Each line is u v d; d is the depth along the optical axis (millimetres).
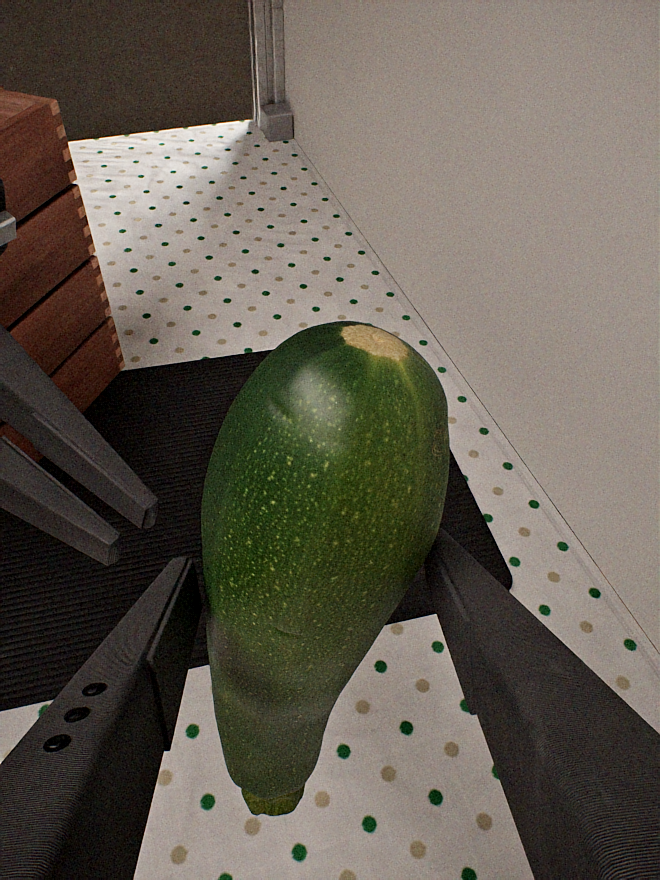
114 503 209
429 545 139
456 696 437
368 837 382
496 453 578
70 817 82
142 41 1394
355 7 675
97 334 578
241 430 125
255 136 971
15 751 94
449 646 139
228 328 680
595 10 381
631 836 70
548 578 498
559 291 471
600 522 489
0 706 421
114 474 201
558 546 517
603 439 464
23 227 464
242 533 128
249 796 237
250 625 144
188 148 940
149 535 508
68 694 107
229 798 394
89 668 115
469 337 611
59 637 452
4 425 500
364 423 116
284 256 769
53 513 190
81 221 519
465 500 539
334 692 173
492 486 554
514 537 521
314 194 865
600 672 451
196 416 592
